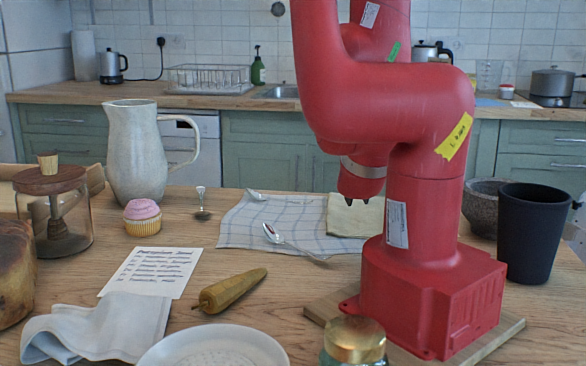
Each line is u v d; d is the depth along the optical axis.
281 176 2.237
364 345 0.385
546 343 0.555
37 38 2.487
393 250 0.543
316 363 0.520
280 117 2.153
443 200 0.510
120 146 0.896
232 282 0.626
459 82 0.489
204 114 2.189
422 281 0.506
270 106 2.104
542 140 2.029
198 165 2.257
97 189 1.014
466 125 0.494
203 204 0.962
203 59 2.726
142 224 0.808
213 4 2.635
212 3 2.634
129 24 2.731
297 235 0.824
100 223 0.869
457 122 0.488
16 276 0.569
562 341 0.559
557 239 0.657
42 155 0.727
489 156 2.070
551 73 2.235
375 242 0.594
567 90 2.247
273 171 2.236
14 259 0.571
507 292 0.659
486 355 0.535
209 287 0.605
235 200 0.984
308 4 0.491
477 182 0.864
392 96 0.472
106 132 2.292
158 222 0.828
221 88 2.449
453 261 0.540
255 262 0.735
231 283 0.623
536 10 2.420
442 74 0.487
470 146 2.078
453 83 0.485
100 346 0.526
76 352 0.507
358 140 0.496
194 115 2.190
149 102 0.950
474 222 0.813
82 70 2.673
